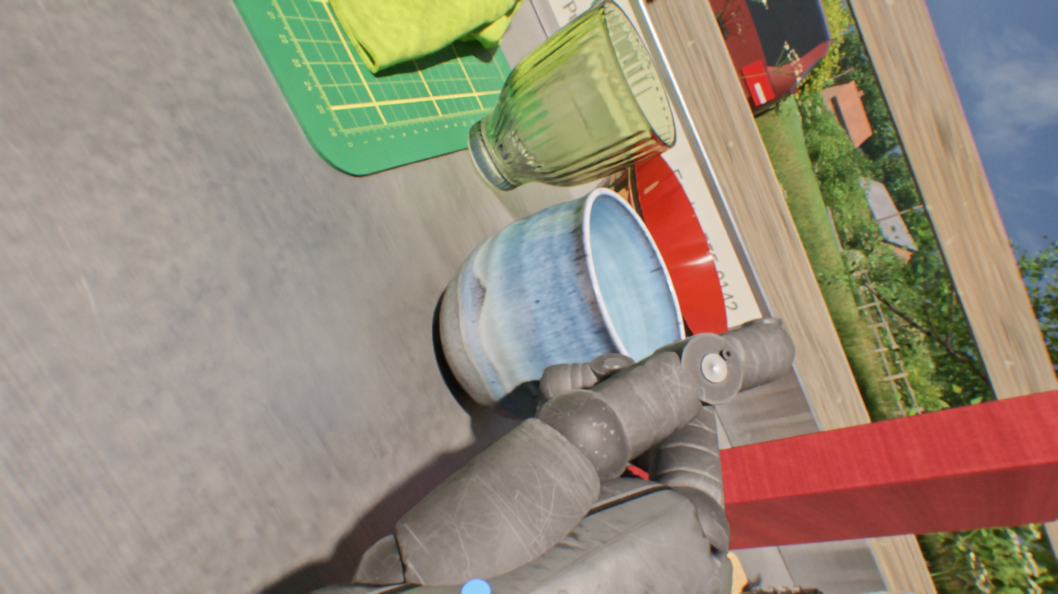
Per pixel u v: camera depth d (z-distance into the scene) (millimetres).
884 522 326
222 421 162
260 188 198
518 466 109
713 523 113
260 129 206
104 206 154
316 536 174
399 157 266
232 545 154
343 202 229
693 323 389
